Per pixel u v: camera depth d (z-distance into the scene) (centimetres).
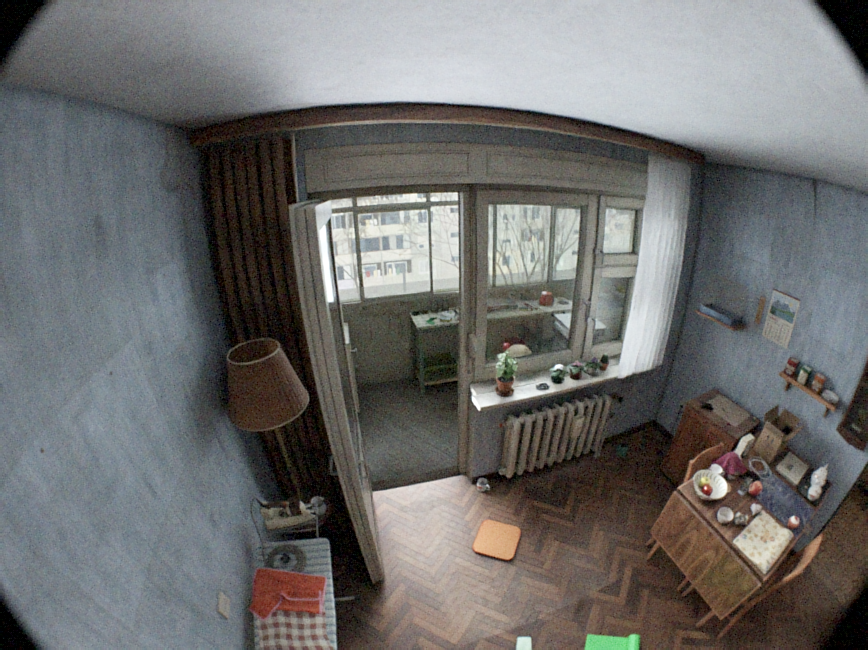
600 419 260.7
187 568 72.9
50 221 40.2
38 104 26.9
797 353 151.5
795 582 106.1
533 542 209.8
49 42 16.1
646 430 305.0
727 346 217.4
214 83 68.7
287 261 146.9
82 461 45.4
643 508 220.0
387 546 213.3
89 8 16.3
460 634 151.5
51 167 37.3
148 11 26.0
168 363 94.5
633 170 195.9
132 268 76.1
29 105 24.3
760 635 88.2
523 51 69.2
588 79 84.3
